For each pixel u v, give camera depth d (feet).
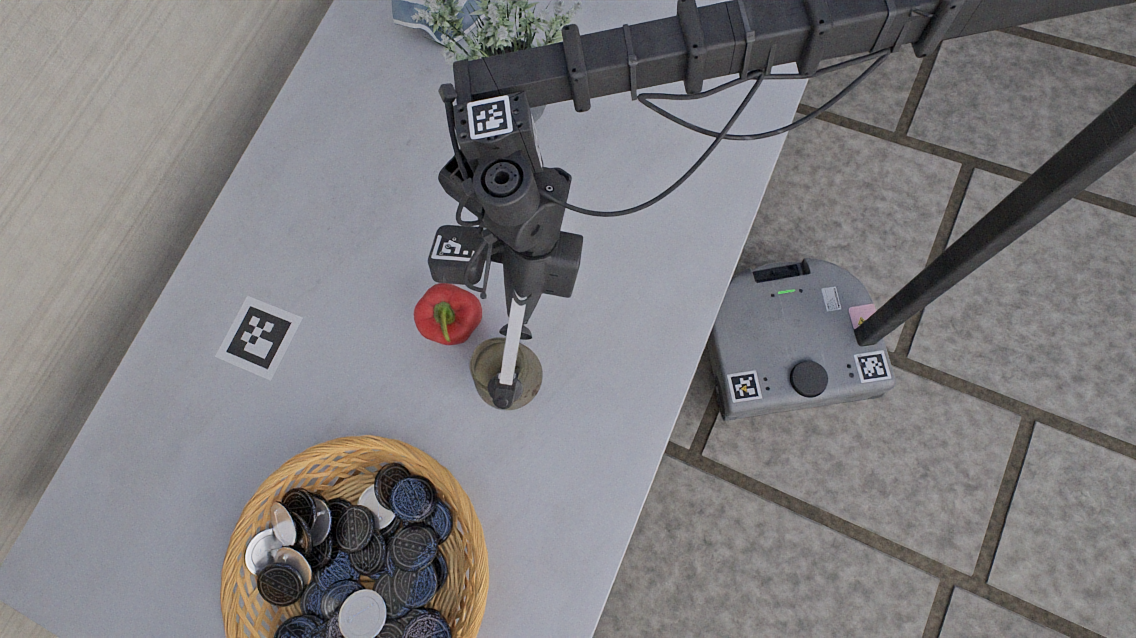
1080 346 4.778
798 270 4.845
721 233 2.832
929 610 4.438
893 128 5.442
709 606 4.623
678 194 2.910
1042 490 4.550
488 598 2.542
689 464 4.922
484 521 2.625
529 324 2.832
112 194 3.236
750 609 4.583
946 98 5.454
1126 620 4.276
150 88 3.203
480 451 2.706
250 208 3.186
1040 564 4.428
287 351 2.947
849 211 5.292
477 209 1.741
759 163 2.900
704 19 1.552
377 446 2.532
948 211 5.205
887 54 1.615
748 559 4.674
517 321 2.050
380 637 2.397
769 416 4.929
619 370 2.724
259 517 2.751
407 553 2.457
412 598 2.419
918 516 4.607
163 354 3.026
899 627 4.434
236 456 2.840
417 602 2.412
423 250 2.999
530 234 1.739
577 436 2.671
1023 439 4.674
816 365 4.426
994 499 4.574
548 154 3.052
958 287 5.011
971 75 5.481
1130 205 5.032
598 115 3.075
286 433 2.839
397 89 3.267
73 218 3.102
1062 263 4.959
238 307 3.043
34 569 2.818
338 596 2.488
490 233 1.792
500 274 2.915
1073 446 4.601
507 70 1.601
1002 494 4.594
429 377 2.825
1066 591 4.365
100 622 2.716
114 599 2.735
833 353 4.482
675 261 2.824
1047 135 5.252
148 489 2.851
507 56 1.613
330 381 2.880
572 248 1.924
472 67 1.617
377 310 2.945
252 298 3.045
